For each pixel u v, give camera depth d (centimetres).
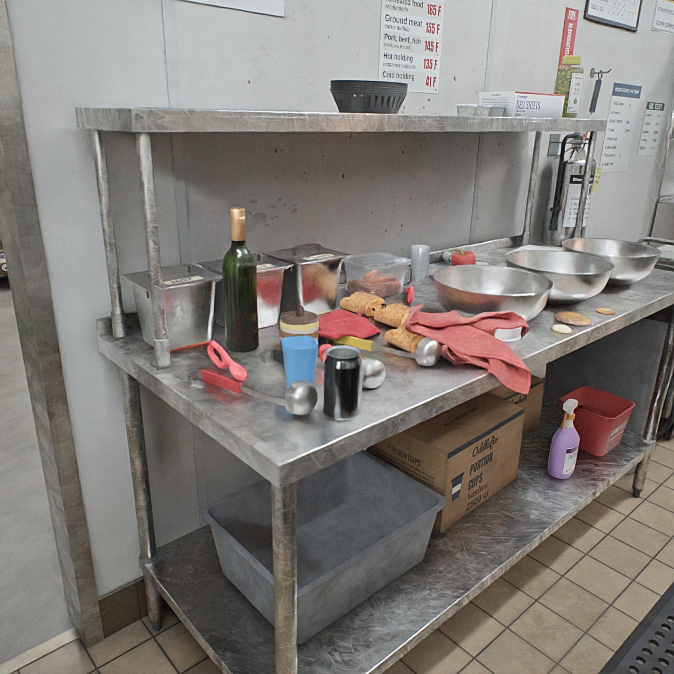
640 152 308.0
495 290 165.1
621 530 213.1
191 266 139.6
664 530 213.6
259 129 119.7
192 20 135.7
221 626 139.1
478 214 229.2
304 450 92.7
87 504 151.4
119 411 150.3
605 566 195.7
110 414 148.8
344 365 97.7
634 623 173.7
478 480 179.5
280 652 107.9
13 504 220.4
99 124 113.7
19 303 134.1
